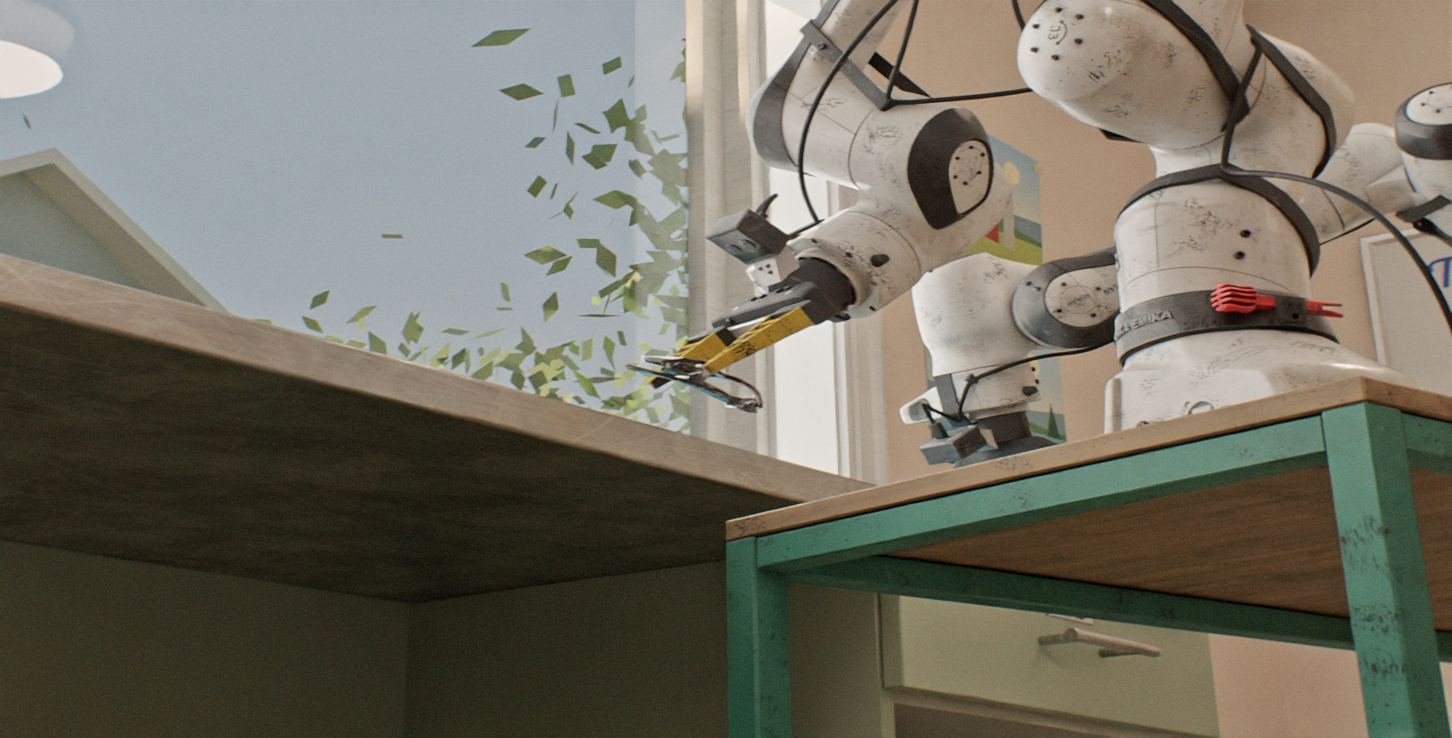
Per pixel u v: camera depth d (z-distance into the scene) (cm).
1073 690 199.1
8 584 178.2
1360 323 381.1
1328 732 360.4
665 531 181.1
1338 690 361.8
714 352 175.0
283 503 168.6
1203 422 121.2
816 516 140.6
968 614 189.6
